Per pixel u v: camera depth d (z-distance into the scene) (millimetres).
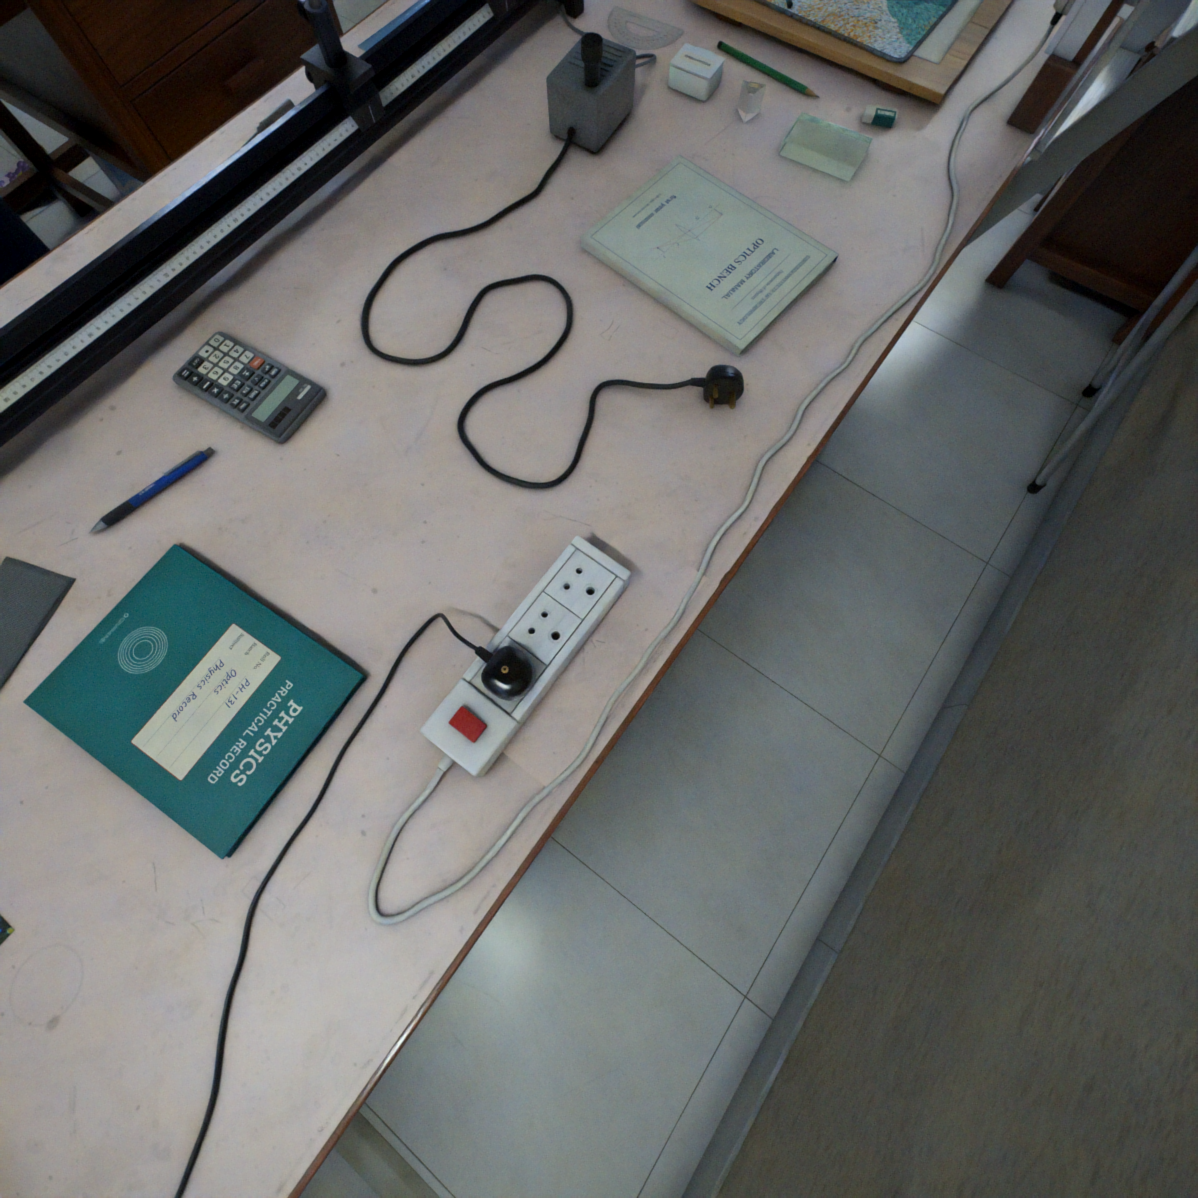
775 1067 1096
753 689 1420
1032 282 1818
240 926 487
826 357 668
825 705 1407
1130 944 663
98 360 623
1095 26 685
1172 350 1550
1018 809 955
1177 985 597
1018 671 1215
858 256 716
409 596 578
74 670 544
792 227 715
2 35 1276
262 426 627
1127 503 1256
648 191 736
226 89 1345
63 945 484
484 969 1234
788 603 1489
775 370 662
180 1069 456
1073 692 1017
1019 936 800
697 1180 1099
